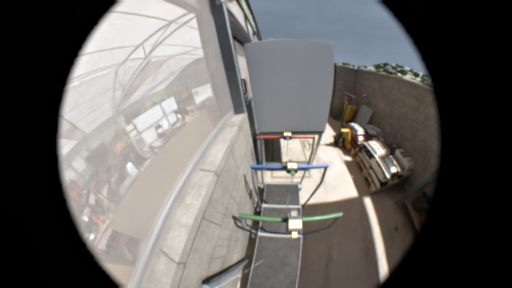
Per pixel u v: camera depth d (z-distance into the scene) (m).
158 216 0.210
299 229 0.331
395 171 0.494
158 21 0.120
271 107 1.066
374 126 1.359
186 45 0.295
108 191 0.082
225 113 0.749
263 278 0.464
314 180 1.440
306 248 0.715
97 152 0.070
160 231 0.194
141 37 0.104
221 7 0.334
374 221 0.520
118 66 0.083
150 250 0.124
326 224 0.862
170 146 0.309
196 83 0.421
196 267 0.188
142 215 0.156
